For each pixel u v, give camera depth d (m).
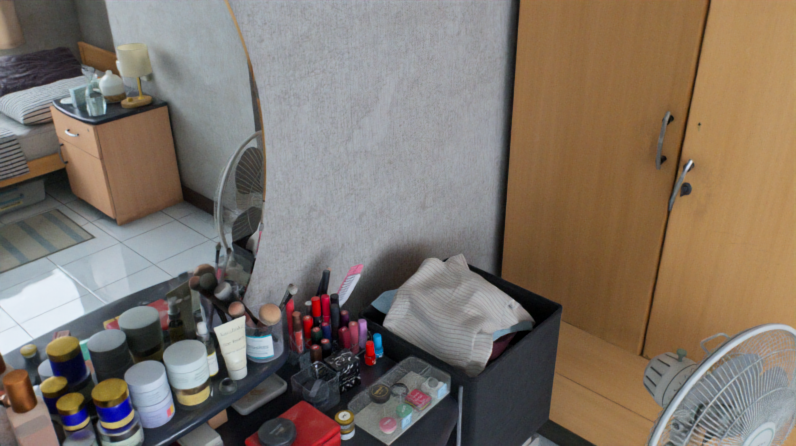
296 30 1.318
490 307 1.539
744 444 1.378
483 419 1.470
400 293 1.573
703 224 1.630
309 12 1.327
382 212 1.678
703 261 1.663
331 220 1.556
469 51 1.725
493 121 1.902
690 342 1.767
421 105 1.657
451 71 1.699
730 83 1.475
